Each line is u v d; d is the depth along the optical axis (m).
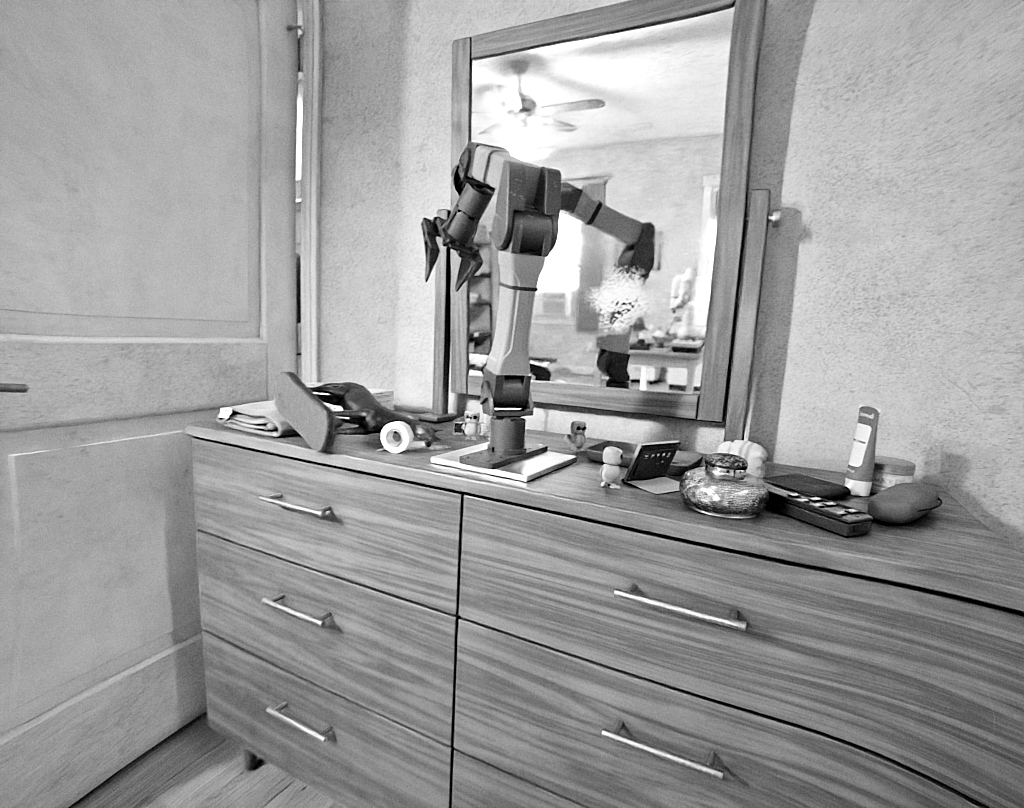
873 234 0.983
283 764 1.173
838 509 0.706
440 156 1.384
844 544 0.645
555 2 1.203
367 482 0.961
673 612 0.732
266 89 1.471
